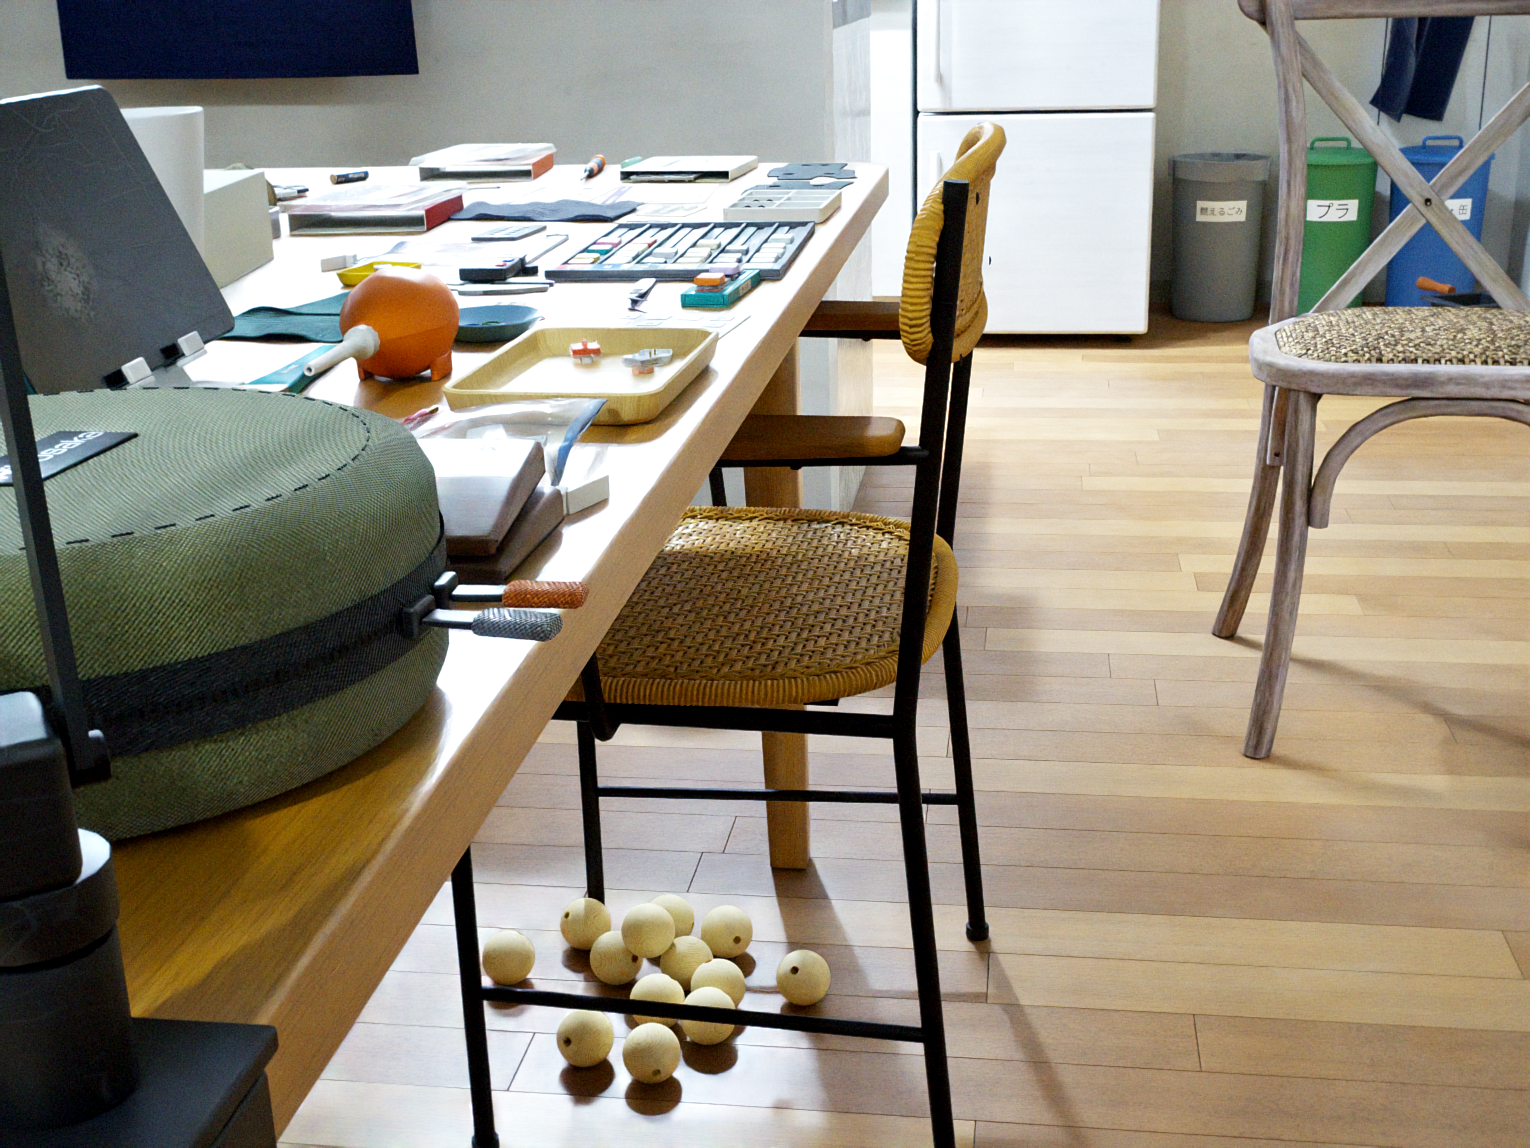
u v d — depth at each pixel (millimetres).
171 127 970
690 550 1603
